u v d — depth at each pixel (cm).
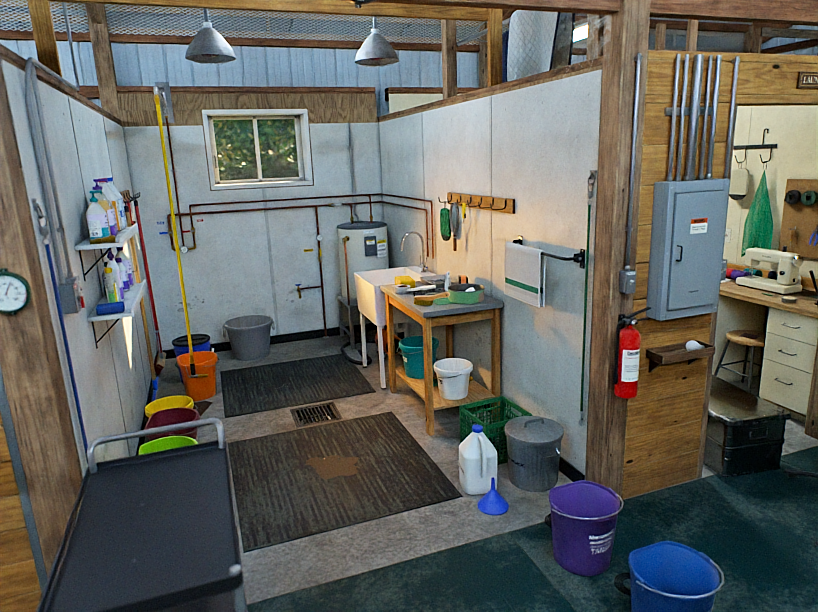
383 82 602.5
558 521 256.1
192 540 156.1
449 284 426.7
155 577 142.5
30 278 193.8
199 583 136.8
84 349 257.7
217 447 207.1
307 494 326.4
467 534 287.8
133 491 180.9
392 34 629.5
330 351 573.0
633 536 281.6
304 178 600.2
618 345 278.5
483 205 391.5
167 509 170.7
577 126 290.0
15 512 208.8
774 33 611.5
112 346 328.2
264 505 317.9
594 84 274.3
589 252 292.9
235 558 148.3
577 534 250.5
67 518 214.3
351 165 588.8
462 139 414.3
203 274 564.8
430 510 308.5
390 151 567.7
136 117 516.5
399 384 482.5
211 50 307.1
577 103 287.9
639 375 296.2
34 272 198.9
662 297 277.4
